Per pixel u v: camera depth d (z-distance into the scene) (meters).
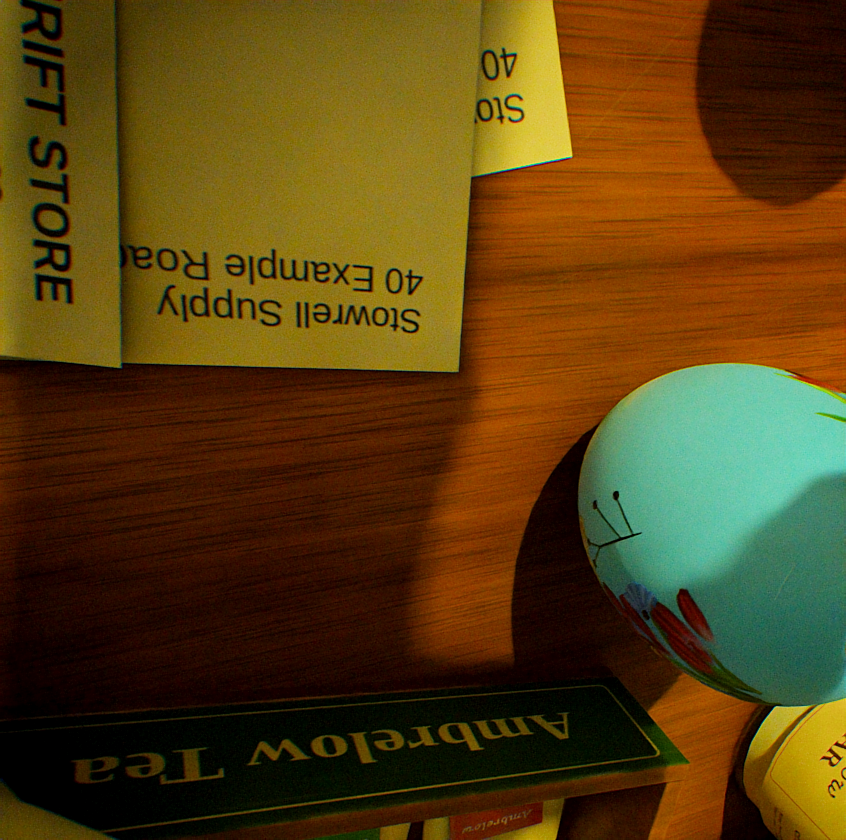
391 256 0.172
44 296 0.144
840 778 0.269
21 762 0.165
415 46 0.156
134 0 0.135
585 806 0.260
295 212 0.160
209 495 0.179
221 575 0.188
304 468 0.186
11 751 0.167
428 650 0.225
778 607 0.141
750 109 0.195
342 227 0.165
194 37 0.141
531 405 0.205
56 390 0.157
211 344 0.164
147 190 0.148
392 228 0.169
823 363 0.243
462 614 0.225
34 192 0.138
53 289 0.145
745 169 0.202
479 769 0.197
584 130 0.180
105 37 0.134
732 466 0.146
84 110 0.137
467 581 0.220
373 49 0.153
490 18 0.161
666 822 0.228
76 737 0.175
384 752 0.195
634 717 0.235
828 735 0.279
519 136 0.174
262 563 0.192
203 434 0.173
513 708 0.225
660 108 0.185
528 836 0.261
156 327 0.158
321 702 0.207
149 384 0.164
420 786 0.187
